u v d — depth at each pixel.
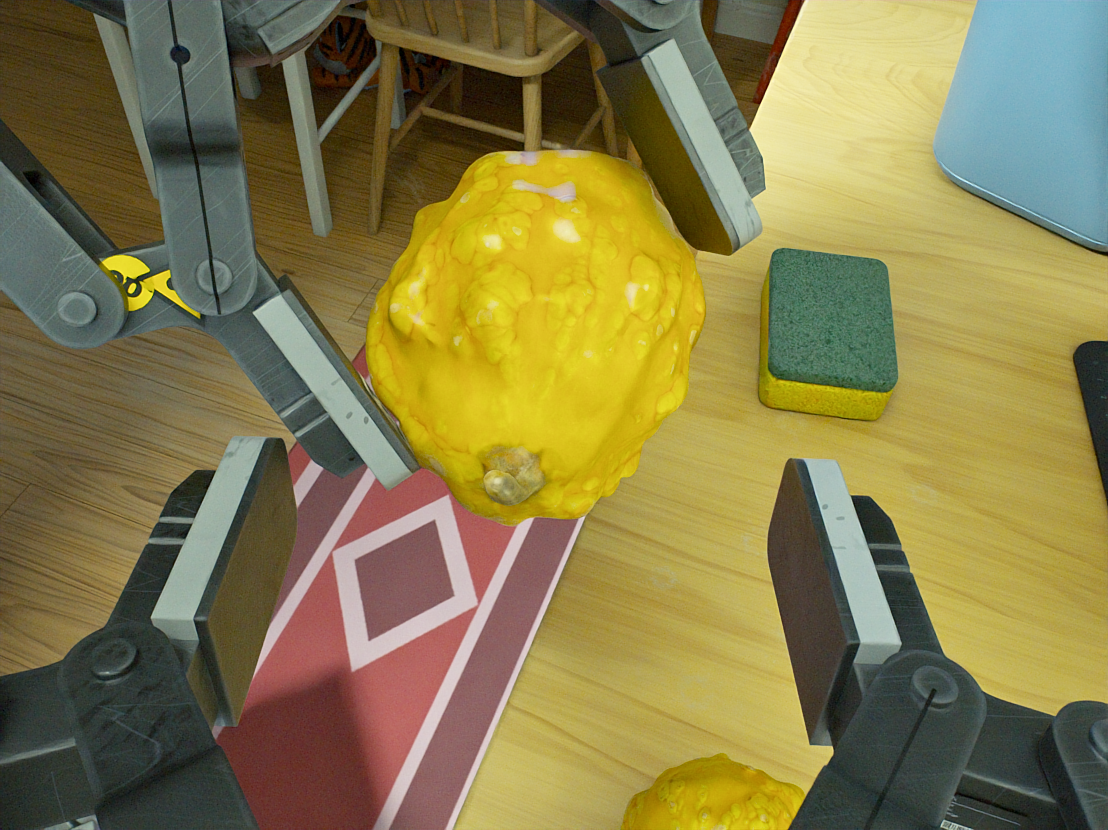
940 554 0.443
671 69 0.151
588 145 2.153
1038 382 0.512
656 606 0.422
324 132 1.831
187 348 1.731
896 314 0.542
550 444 0.155
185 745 0.097
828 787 0.091
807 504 0.132
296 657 1.358
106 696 0.101
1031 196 0.573
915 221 0.594
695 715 0.391
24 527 1.486
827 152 0.637
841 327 0.489
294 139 2.136
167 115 0.126
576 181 0.170
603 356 0.156
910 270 0.566
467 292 0.154
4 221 0.128
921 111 0.671
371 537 1.486
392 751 1.278
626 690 0.397
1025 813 0.105
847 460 0.476
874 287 0.509
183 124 0.127
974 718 0.104
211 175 0.134
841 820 0.089
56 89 2.232
